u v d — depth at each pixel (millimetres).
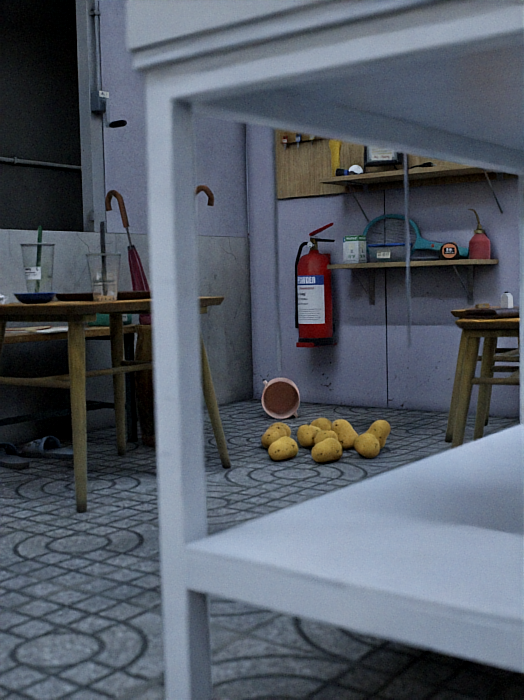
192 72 1023
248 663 1294
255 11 943
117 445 2885
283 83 980
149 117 1069
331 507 1245
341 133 1334
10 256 3097
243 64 978
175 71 1039
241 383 4132
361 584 933
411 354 3694
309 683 1224
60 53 4394
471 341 2301
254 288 4151
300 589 982
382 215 3704
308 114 1265
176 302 1066
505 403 3467
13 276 3109
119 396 2833
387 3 854
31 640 1397
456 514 1190
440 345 3614
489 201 3446
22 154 4229
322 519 1184
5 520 2123
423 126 1531
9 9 4147
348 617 946
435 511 1208
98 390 3435
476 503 1244
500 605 857
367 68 919
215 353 3980
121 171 3504
